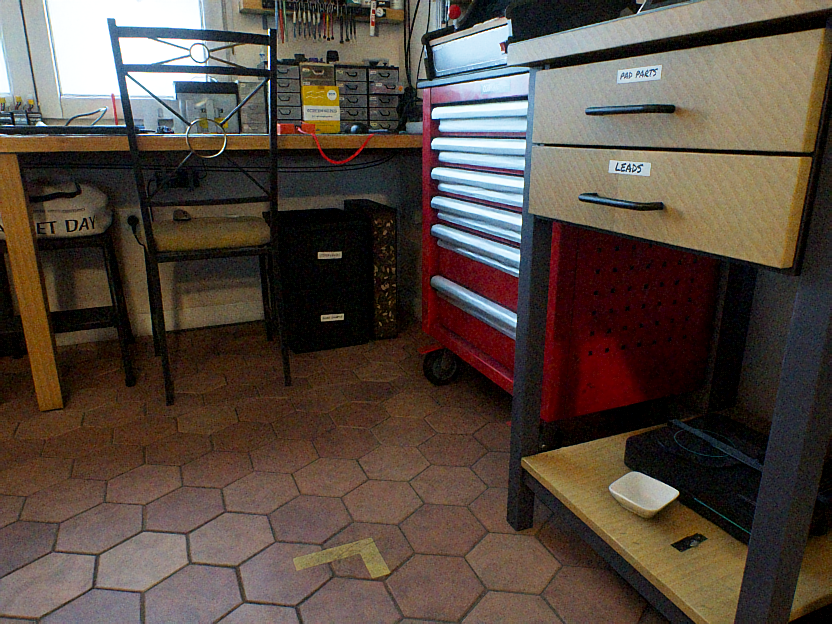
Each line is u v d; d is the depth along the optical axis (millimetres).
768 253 607
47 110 2003
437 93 1611
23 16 1929
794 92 564
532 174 970
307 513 1251
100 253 2201
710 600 794
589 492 1030
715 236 662
